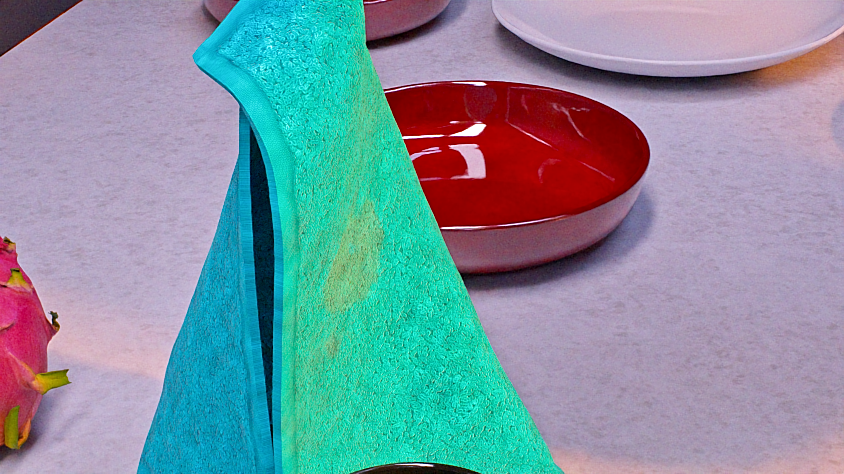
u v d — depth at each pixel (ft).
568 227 2.782
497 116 3.358
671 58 3.813
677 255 2.943
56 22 4.248
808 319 2.717
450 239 2.741
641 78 3.770
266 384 2.333
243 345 1.960
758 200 3.148
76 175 3.336
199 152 3.431
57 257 2.995
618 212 2.873
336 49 1.824
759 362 2.594
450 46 4.004
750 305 2.766
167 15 4.279
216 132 3.530
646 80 3.758
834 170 3.269
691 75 3.630
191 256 2.985
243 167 1.897
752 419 2.443
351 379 2.011
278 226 1.772
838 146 3.380
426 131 3.357
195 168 3.354
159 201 3.210
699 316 2.735
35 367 2.365
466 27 4.133
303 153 1.780
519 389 2.536
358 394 2.029
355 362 2.013
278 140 1.756
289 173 1.767
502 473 2.181
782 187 3.201
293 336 1.852
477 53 3.953
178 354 2.178
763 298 2.787
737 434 2.407
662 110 3.586
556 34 3.960
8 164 3.397
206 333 2.063
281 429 1.889
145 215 3.152
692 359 2.607
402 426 2.096
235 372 1.997
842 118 3.519
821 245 2.966
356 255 1.968
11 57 4.006
